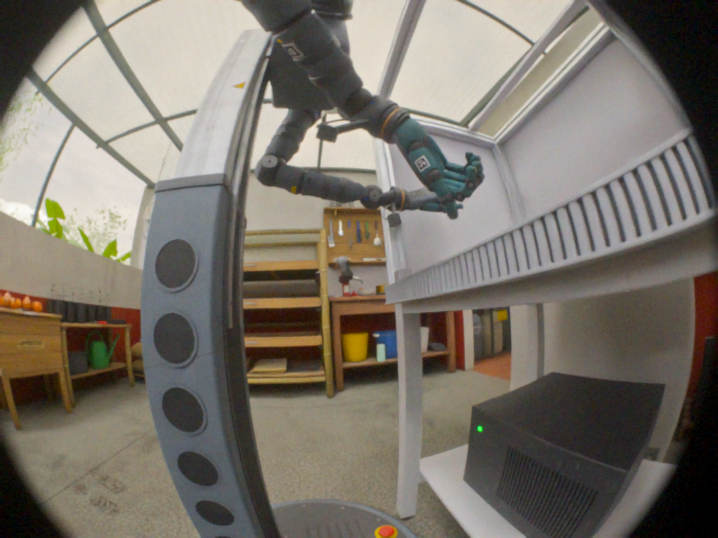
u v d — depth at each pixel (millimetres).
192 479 153
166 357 175
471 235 681
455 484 389
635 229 51
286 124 480
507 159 726
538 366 584
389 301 524
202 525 137
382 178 625
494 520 223
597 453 113
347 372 2499
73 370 776
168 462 151
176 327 182
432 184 272
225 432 178
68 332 913
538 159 565
